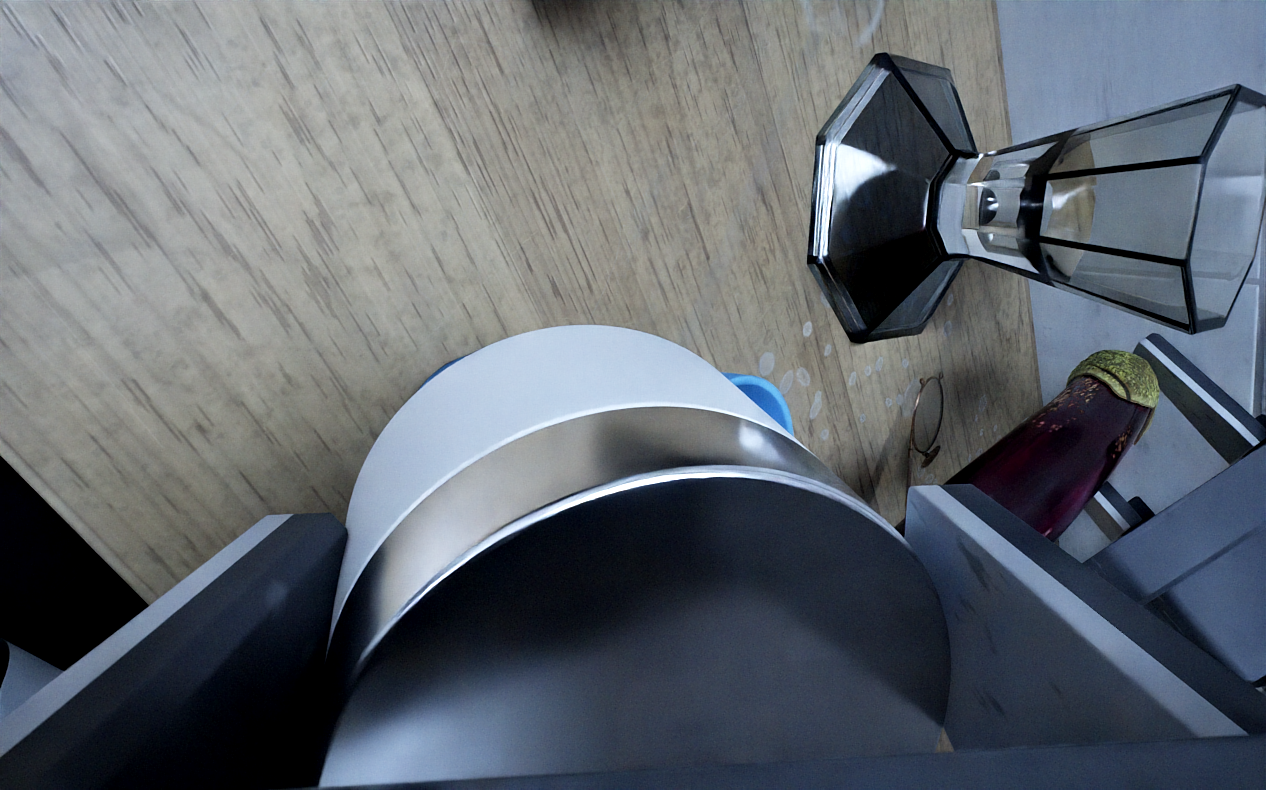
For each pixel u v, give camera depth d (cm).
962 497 9.0
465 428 8.3
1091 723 5.8
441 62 21.4
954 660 8.4
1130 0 34.8
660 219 27.4
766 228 31.0
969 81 38.3
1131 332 44.0
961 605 8.1
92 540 18.2
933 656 8.2
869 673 8.0
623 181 26.1
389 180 21.1
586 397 8.1
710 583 7.1
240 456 19.9
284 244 19.7
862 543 7.4
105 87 16.8
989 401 46.1
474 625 6.5
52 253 16.8
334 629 7.7
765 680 7.7
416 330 22.4
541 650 6.8
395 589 6.6
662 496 6.6
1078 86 38.4
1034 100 40.3
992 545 7.6
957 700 8.3
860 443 38.1
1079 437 29.6
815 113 31.6
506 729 7.0
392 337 21.9
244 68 18.4
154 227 17.8
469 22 21.7
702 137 27.9
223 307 19.1
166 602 7.0
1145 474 48.9
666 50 26.2
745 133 29.3
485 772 7.0
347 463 21.8
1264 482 30.4
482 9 21.9
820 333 34.5
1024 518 27.6
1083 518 54.6
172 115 17.7
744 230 30.2
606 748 7.4
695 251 28.7
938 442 43.0
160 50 17.3
